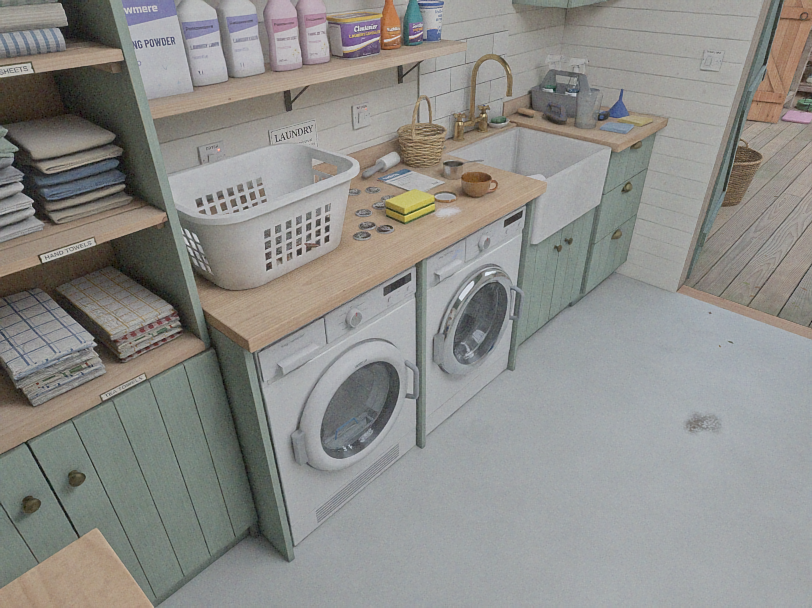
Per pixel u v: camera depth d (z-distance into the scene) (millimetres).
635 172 2837
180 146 1669
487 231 2010
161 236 1320
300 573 1795
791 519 1948
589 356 2695
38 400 1230
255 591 1748
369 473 2037
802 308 3022
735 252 3550
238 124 1784
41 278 1507
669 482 2080
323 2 1846
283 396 1541
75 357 1261
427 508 1993
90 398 1255
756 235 3743
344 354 1657
